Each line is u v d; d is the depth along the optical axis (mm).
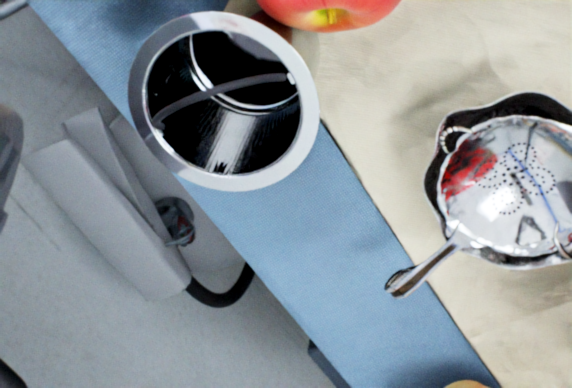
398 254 469
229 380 994
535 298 470
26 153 875
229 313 1066
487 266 463
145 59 351
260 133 409
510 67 403
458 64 406
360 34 404
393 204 451
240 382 1012
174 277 743
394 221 457
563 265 456
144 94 360
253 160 384
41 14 426
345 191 452
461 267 466
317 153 443
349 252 473
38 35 1000
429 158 433
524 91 369
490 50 400
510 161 400
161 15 415
